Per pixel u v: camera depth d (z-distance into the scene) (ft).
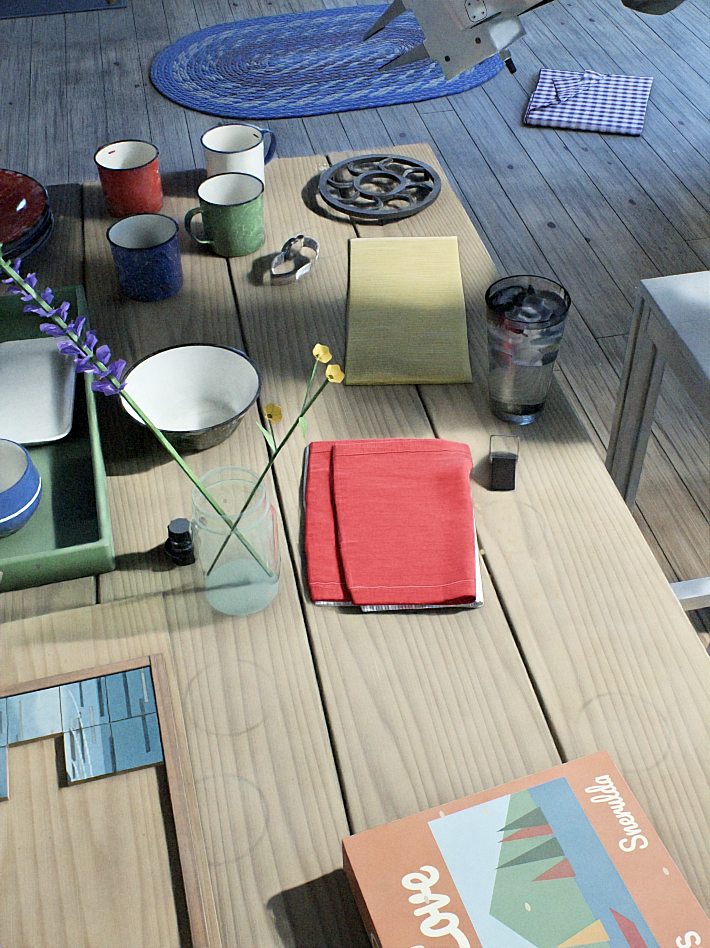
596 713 3.048
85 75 12.181
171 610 3.351
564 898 2.509
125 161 5.127
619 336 8.422
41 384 4.116
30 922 2.630
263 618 3.320
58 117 11.423
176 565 3.486
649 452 7.452
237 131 5.186
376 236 4.912
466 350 4.257
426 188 5.118
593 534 3.546
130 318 4.487
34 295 2.638
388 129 11.056
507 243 9.434
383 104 11.426
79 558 3.390
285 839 2.791
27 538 3.559
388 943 2.443
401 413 4.009
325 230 4.958
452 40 3.670
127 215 4.562
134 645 3.234
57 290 4.421
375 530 3.521
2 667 3.186
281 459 3.841
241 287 4.635
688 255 9.233
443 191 5.194
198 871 2.715
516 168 10.404
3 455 3.636
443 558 3.420
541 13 13.208
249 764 2.953
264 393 4.111
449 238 4.859
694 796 2.855
